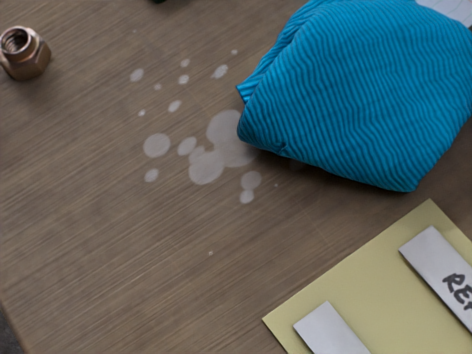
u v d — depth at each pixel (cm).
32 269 36.8
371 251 34.4
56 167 38.4
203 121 38.0
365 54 34.9
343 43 34.9
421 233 34.1
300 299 34.2
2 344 135.3
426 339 32.8
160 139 38.1
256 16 39.6
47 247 37.0
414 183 34.2
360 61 34.8
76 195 37.7
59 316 35.8
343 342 33.0
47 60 40.4
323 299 34.0
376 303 33.6
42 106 39.7
